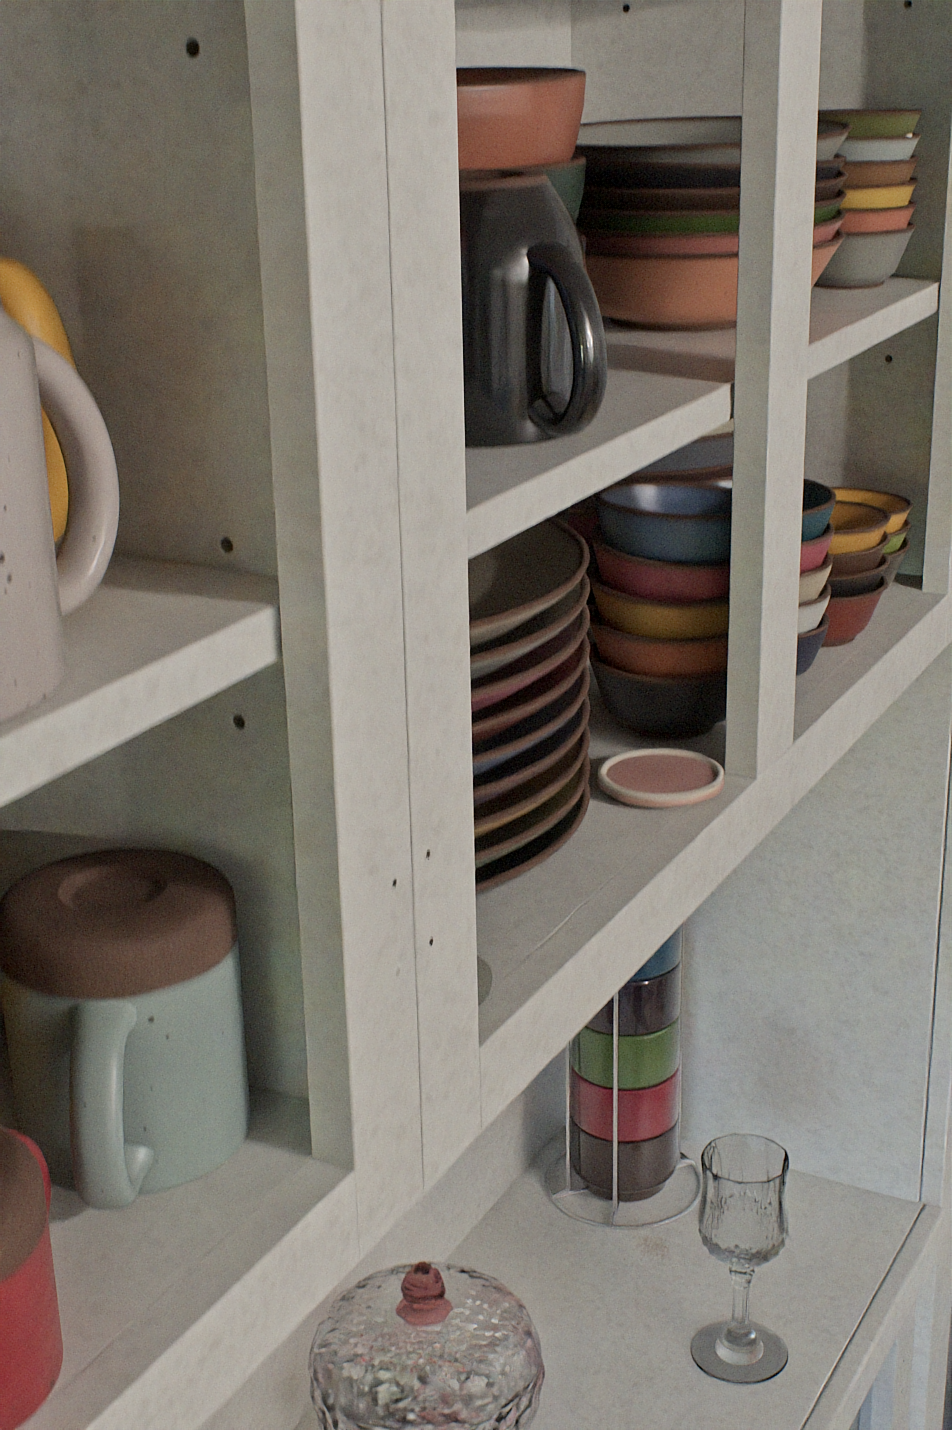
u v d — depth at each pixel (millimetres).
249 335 633
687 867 942
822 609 1130
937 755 1404
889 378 1321
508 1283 1451
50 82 639
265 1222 660
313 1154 696
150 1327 609
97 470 599
